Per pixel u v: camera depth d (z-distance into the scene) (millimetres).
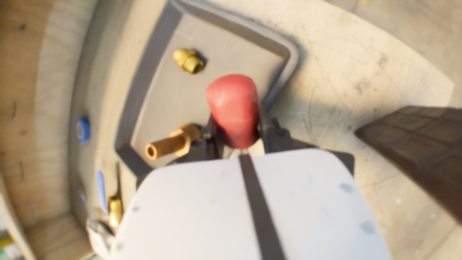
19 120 272
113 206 320
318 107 187
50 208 434
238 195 64
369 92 164
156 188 75
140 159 287
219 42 218
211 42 222
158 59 249
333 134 183
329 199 56
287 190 63
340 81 175
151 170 280
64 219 483
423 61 135
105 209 304
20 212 309
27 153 316
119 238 52
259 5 198
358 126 172
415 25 710
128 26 285
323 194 58
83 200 452
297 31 186
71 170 463
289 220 51
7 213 154
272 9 193
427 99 137
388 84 155
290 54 160
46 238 367
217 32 218
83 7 308
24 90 263
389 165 161
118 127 261
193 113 241
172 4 209
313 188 62
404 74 146
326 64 179
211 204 61
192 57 212
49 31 264
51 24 259
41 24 237
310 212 52
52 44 287
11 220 162
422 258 733
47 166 393
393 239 848
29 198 342
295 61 158
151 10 261
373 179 169
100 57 328
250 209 53
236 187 68
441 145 56
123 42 293
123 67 296
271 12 194
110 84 316
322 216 50
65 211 508
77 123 362
